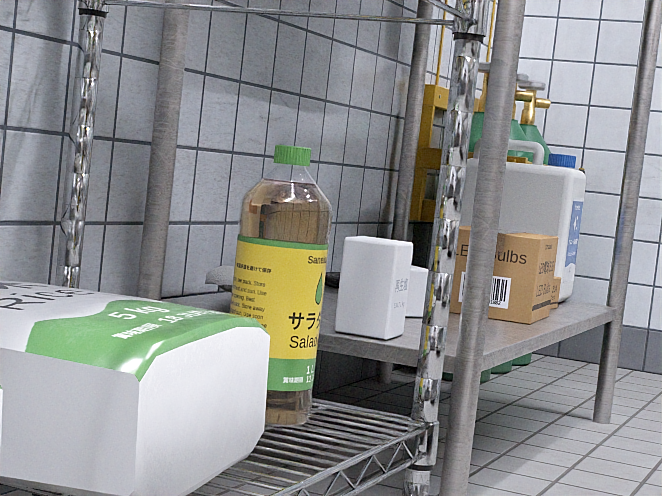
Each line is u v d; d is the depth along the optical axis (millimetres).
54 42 1301
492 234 1304
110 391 741
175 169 1560
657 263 2766
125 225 1471
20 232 1290
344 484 1518
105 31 1383
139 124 1471
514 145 2078
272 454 1630
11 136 1257
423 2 2215
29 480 770
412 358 1346
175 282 1597
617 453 1879
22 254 1298
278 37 1775
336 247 2072
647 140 2769
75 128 1300
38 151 1300
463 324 1314
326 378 2107
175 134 1463
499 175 1299
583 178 2074
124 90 1433
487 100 1301
